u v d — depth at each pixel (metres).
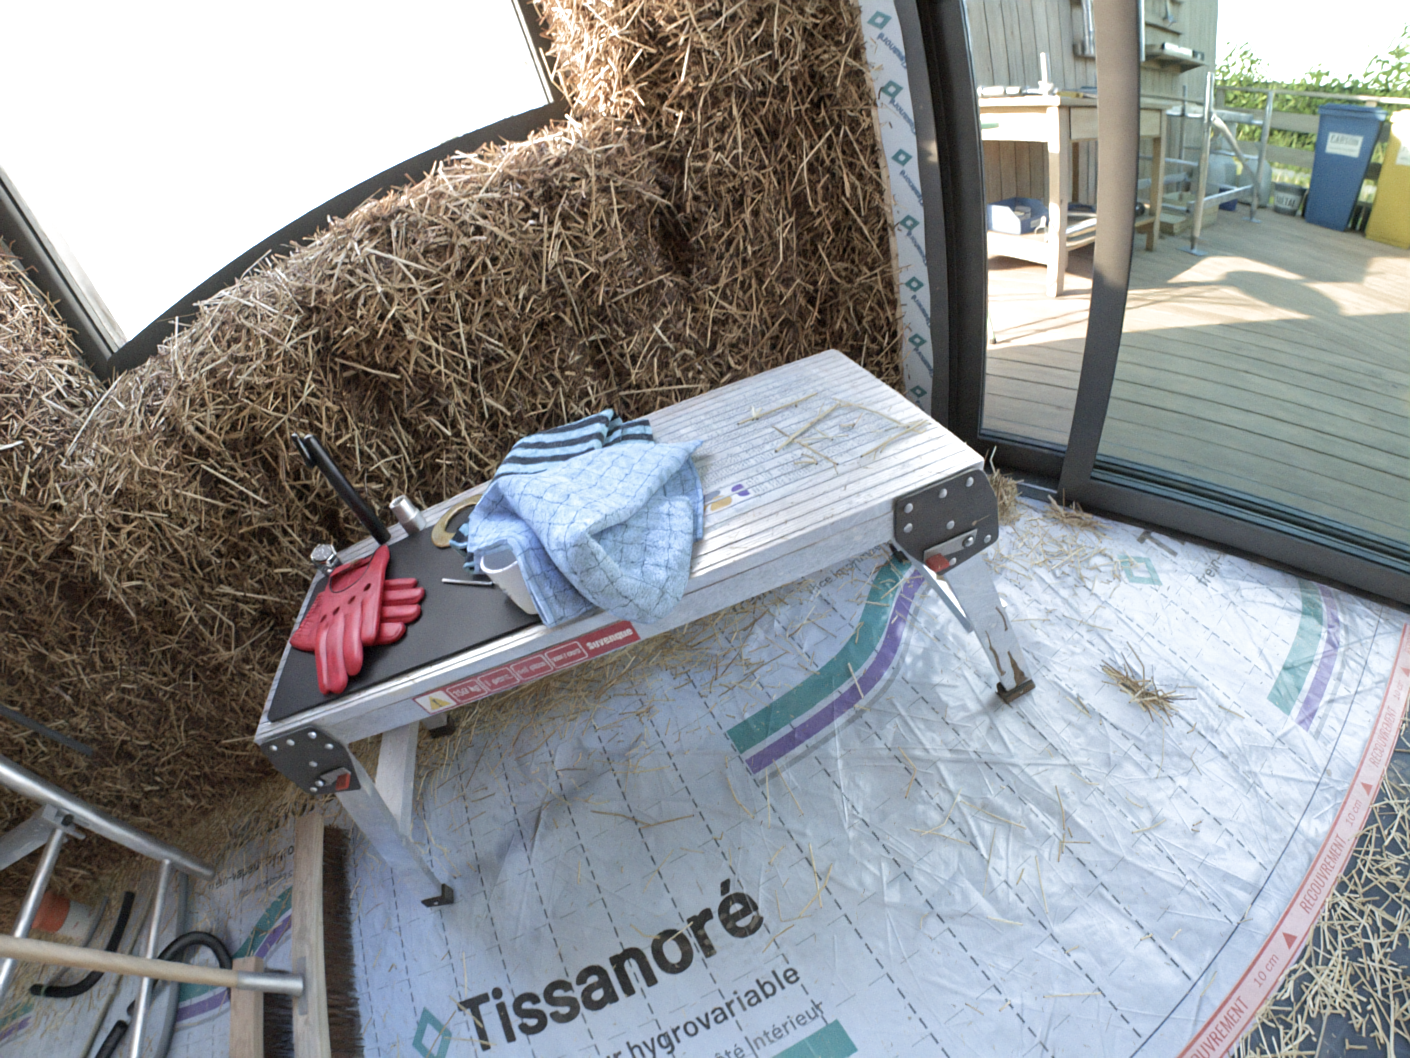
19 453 0.351
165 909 0.679
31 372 0.368
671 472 0.464
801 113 0.705
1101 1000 0.369
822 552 0.424
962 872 0.554
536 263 0.654
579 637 0.408
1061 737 0.640
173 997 0.506
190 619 0.626
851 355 1.070
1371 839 0.314
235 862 0.774
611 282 0.731
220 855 0.785
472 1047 0.491
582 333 0.803
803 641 0.911
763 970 0.532
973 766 0.658
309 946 0.543
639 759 0.813
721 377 0.945
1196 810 0.478
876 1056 0.414
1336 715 0.446
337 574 0.535
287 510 0.693
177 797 0.749
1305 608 0.583
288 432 0.577
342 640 0.427
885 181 0.748
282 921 0.663
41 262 0.366
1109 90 0.436
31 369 0.367
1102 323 0.682
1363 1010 0.202
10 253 0.327
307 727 0.386
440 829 0.787
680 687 0.907
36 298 0.382
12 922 0.567
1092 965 0.404
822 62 0.654
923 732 0.722
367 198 0.633
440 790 0.850
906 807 0.647
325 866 0.693
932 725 0.726
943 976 0.465
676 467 0.470
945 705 0.743
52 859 0.409
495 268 0.614
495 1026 0.516
